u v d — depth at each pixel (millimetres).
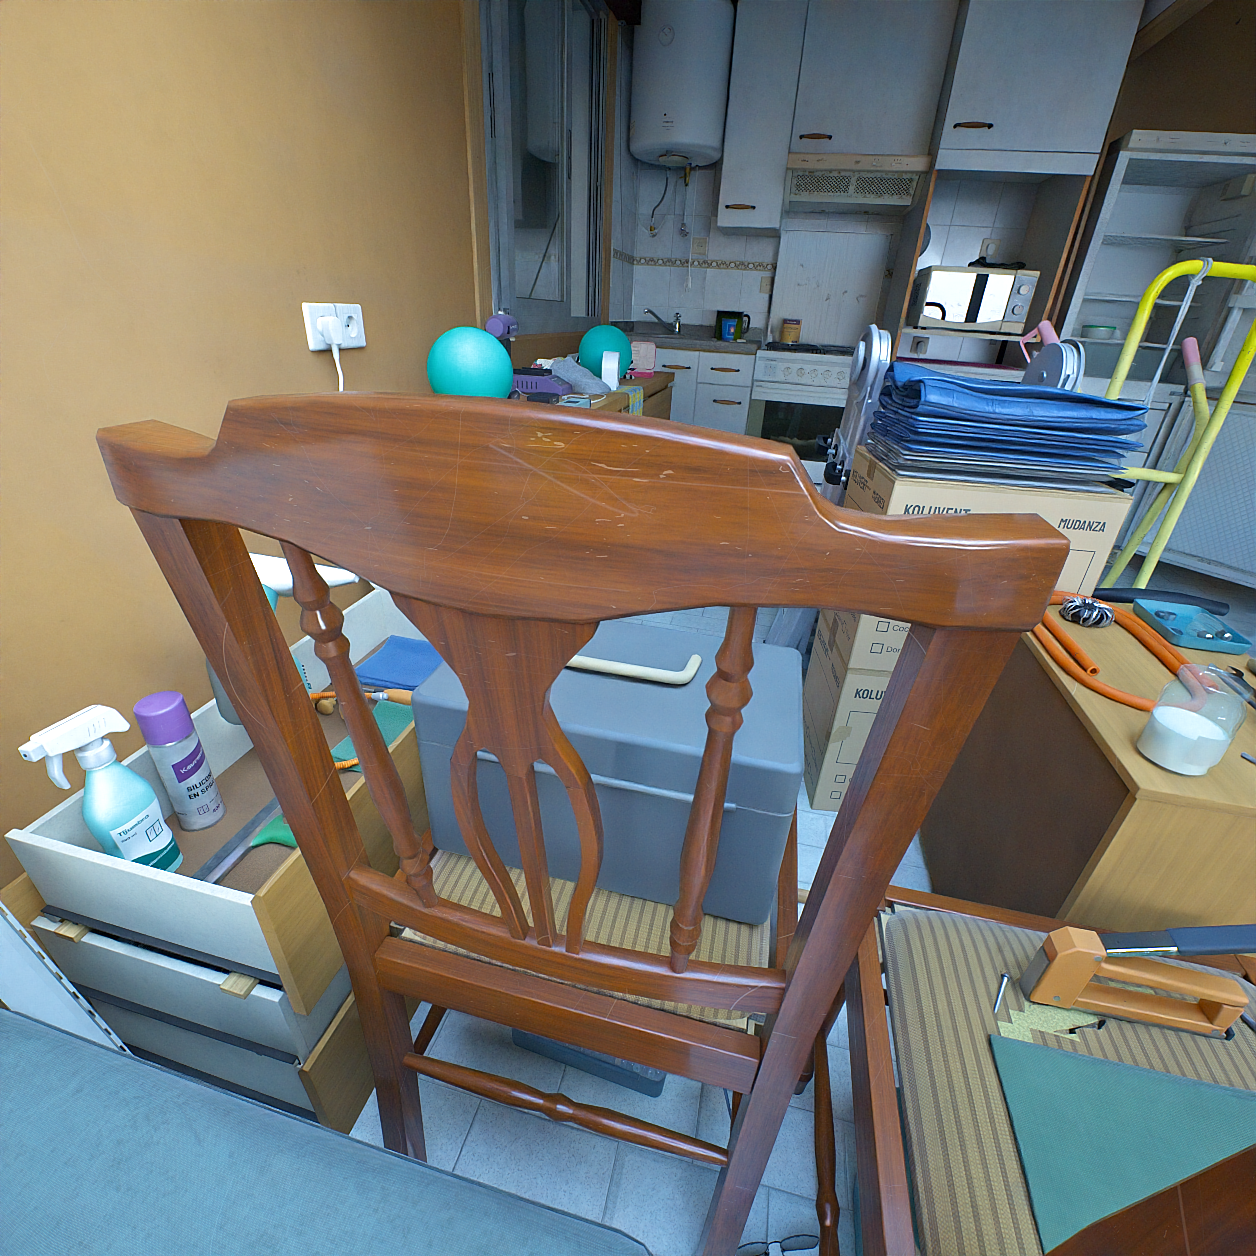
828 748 1275
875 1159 444
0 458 701
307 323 1127
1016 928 604
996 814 927
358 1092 787
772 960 606
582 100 2512
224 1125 437
